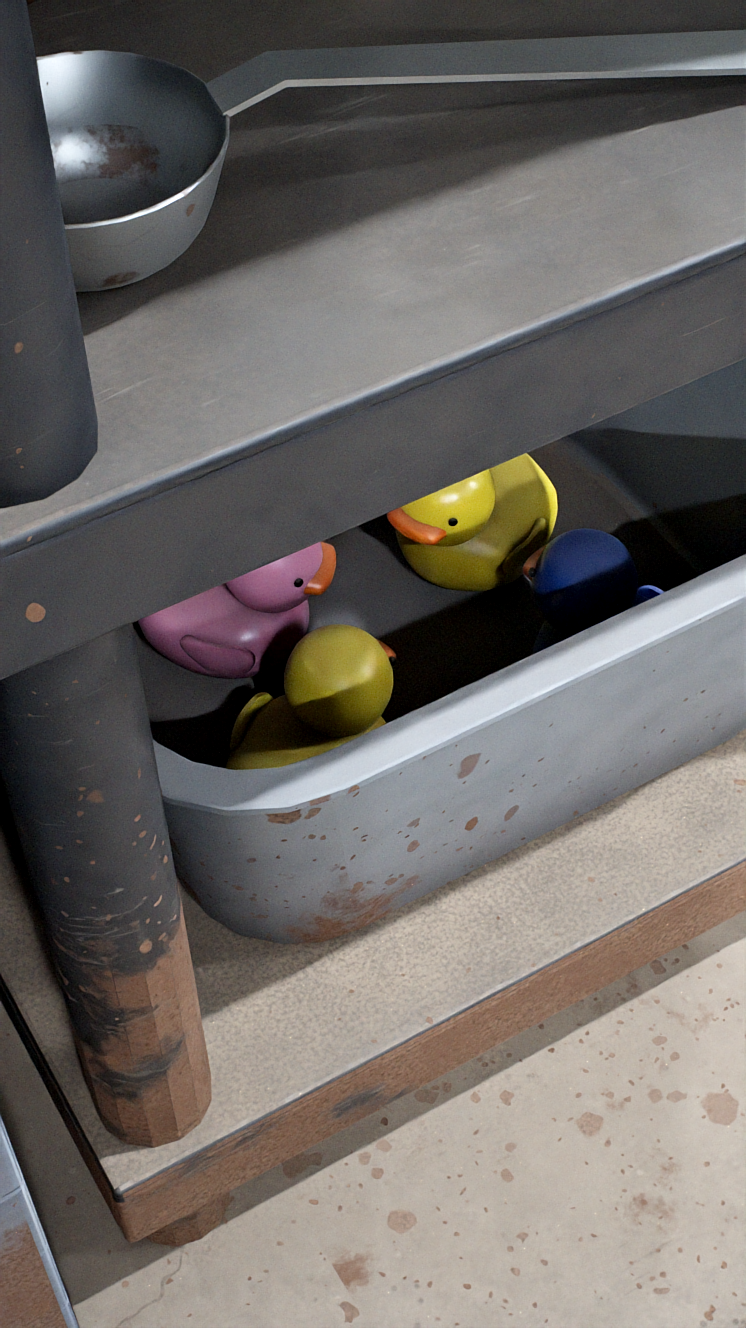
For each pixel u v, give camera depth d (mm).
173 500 445
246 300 479
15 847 771
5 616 442
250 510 462
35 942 742
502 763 686
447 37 555
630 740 735
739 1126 785
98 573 449
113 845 542
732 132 522
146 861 559
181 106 486
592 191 506
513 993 733
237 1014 721
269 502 464
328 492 473
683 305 496
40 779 515
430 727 618
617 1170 773
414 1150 780
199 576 469
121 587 457
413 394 465
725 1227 757
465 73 487
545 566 768
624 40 517
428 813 686
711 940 842
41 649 457
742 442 800
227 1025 718
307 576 778
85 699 491
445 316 474
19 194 377
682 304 495
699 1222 759
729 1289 741
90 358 466
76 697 489
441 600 848
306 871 675
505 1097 795
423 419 473
